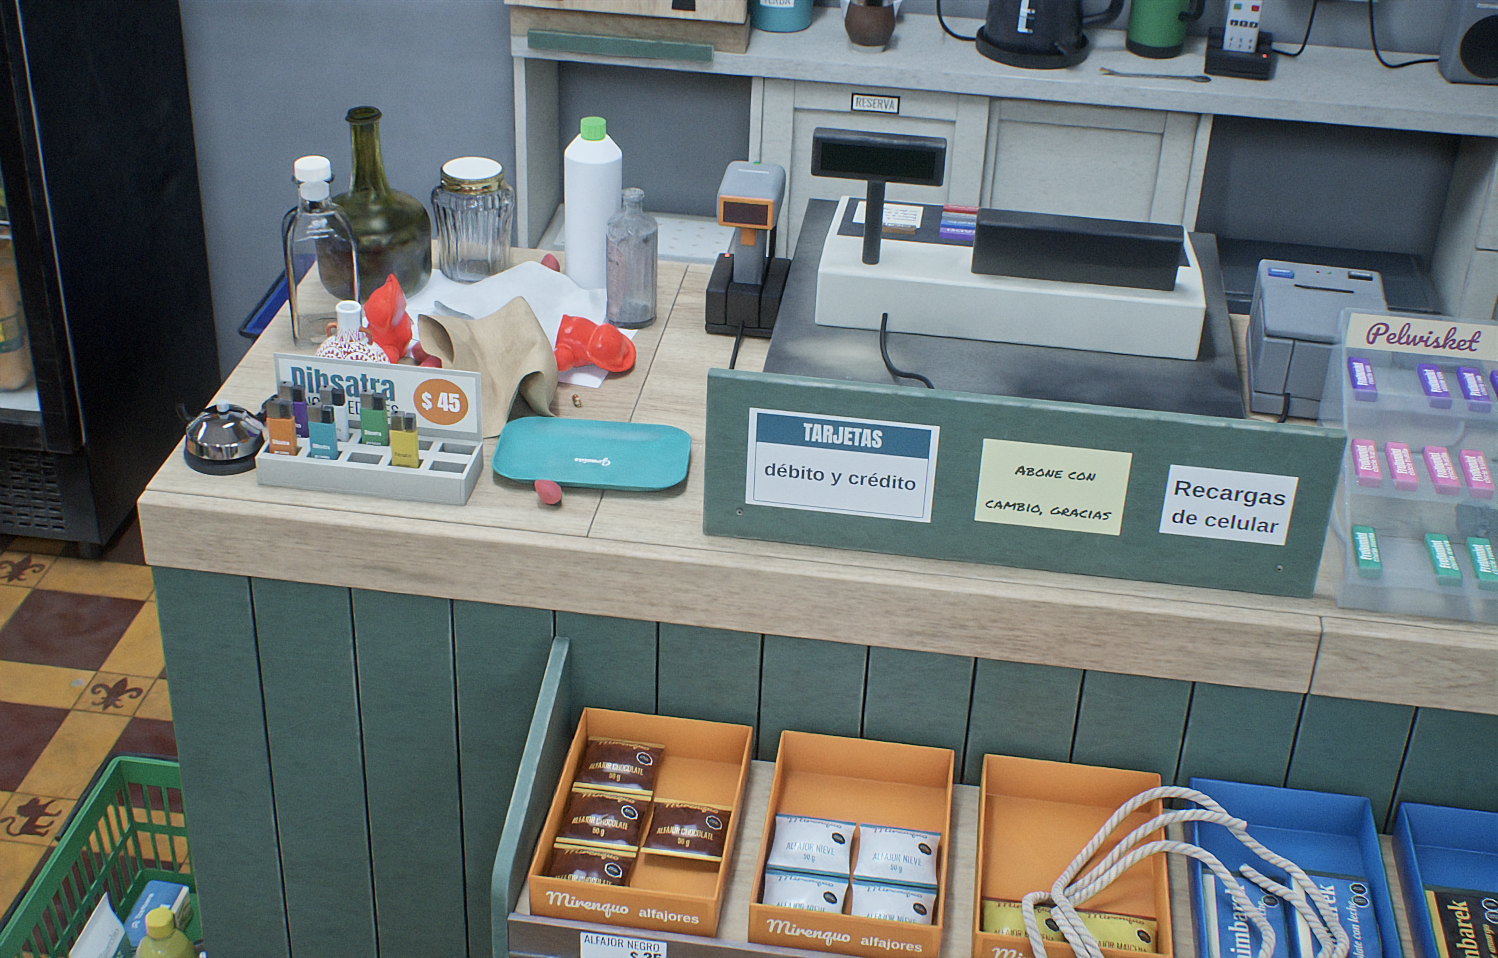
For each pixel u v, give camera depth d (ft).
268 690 6.478
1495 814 5.982
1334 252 11.199
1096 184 10.542
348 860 6.812
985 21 10.418
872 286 6.428
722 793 6.174
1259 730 6.007
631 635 6.159
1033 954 5.484
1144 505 5.791
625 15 10.267
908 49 10.433
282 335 7.083
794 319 6.565
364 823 6.715
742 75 11.268
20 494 11.041
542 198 11.321
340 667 6.387
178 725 6.610
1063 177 10.548
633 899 5.591
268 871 6.892
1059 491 5.806
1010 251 6.348
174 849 8.966
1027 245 6.319
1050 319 6.398
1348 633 5.753
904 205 7.129
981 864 5.714
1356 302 6.825
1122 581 5.923
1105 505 5.807
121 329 11.109
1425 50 10.657
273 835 6.803
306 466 6.162
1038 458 5.760
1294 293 6.868
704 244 11.296
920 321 6.467
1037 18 10.146
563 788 5.989
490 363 6.719
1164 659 5.887
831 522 5.972
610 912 5.628
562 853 5.802
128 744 9.956
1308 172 11.089
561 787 5.952
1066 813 6.149
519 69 10.557
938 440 5.778
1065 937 5.688
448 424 6.281
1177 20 10.338
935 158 6.243
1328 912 5.655
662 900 5.577
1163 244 6.234
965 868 5.935
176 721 6.602
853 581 5.902
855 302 6.465
